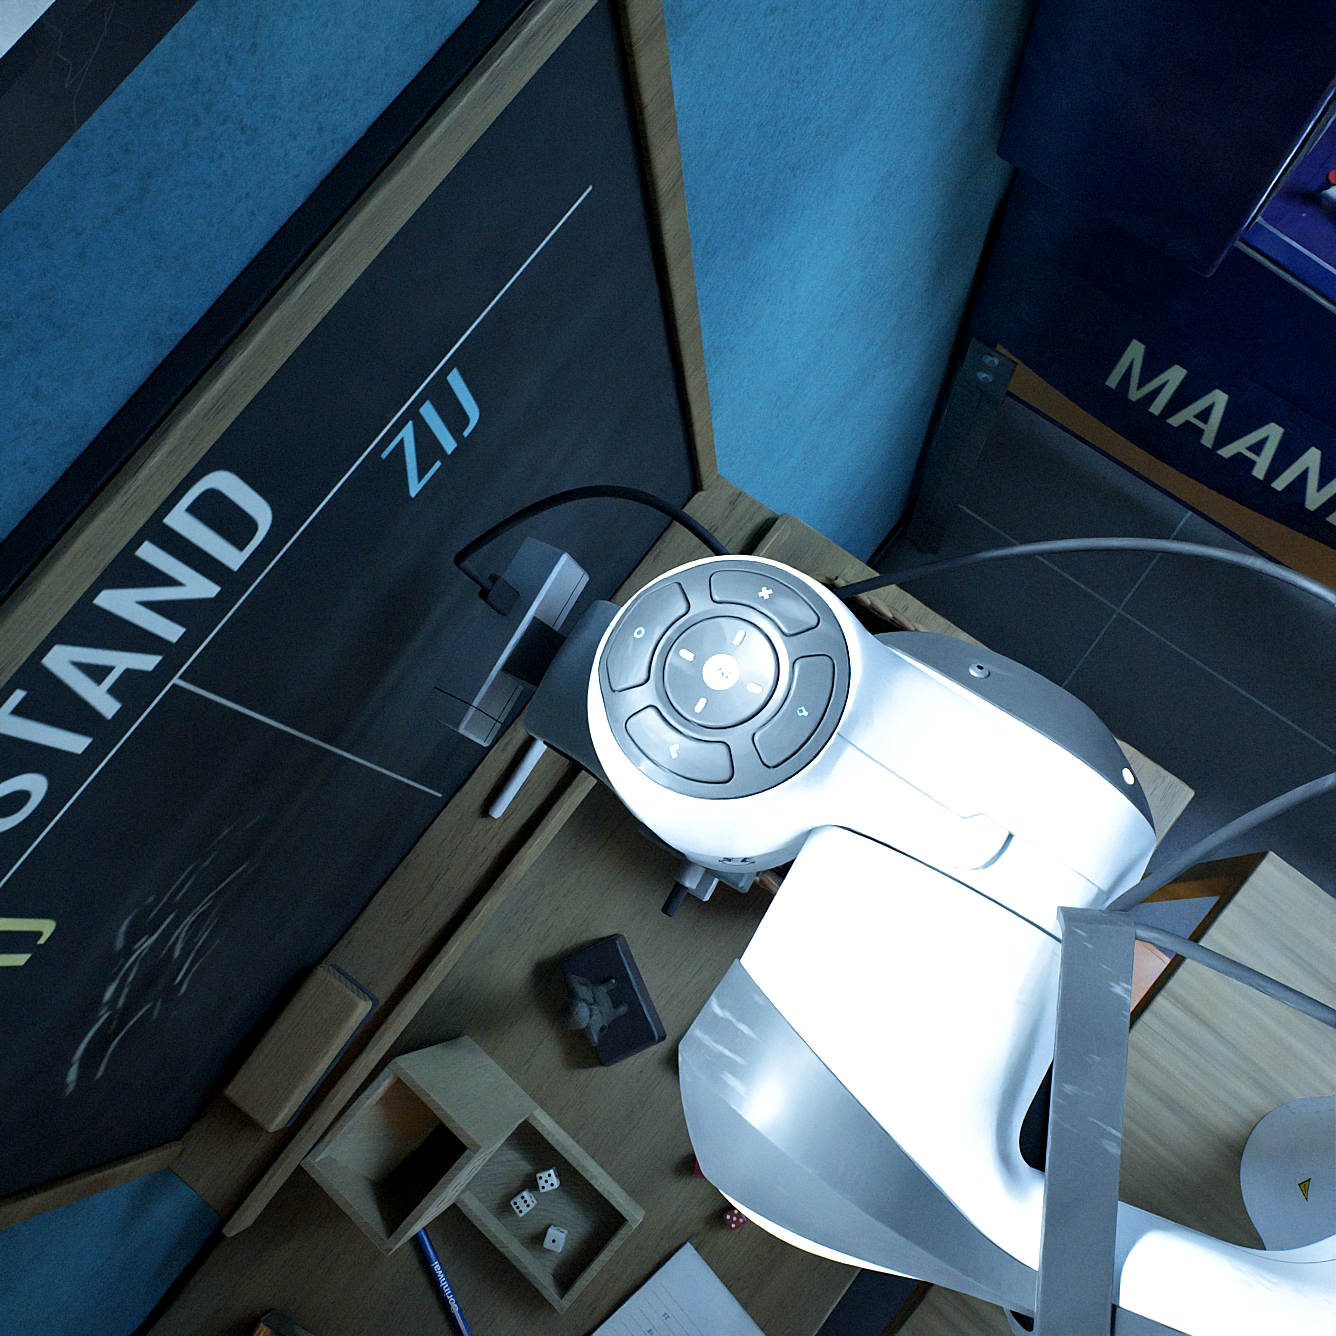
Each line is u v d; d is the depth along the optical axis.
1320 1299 0.315
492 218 0.421
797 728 0.304
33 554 0.336
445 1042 0.985
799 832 0.360
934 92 0.773
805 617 0.313
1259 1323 0.309
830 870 0.345
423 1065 0.889
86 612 0.370
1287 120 0.741
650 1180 1.017
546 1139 1.026
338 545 0.472
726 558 0.328
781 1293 0.988
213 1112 0.768
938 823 0.320
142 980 0.572
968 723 0.328
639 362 0.611
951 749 0.322
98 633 0.381
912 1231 0.311
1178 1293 0.312
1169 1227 0.336
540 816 0.792
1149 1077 1.029
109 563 0.364
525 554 0.512
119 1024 0.581
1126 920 0.318
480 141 0.388
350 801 0.654
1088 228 1.054
